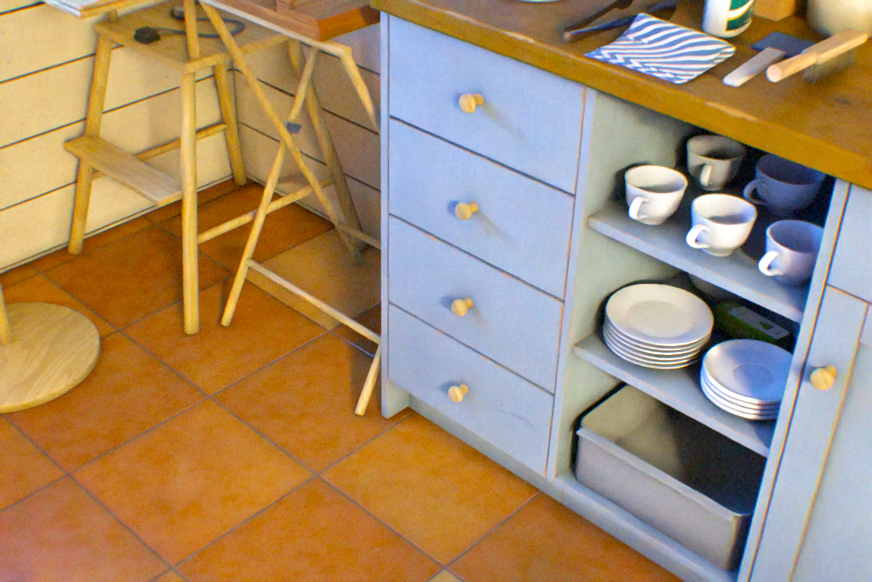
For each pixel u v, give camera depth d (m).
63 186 2.752
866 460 1.526
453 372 2.080
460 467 2.185
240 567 1.959
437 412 2.268
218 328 2.547
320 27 1.889
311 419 2.293
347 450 2.217
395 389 2.273
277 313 2.602
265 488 2.124
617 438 2.074
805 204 1.695
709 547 1.819
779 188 1.680
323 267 2.770
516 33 1.626
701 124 1.462
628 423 2.086
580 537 2.037
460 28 1.693
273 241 2.866
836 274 1.438
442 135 1.850
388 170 1.986
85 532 2.018
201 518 2.054
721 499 1.952
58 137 2.680
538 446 1.992
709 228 1.588
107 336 2.514
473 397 2.067
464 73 1.759
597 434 1.903
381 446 2.230
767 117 1.407
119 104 2.770
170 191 2.414
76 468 2.156
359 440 2.243
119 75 2.736
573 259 1.753
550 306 1.831
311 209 2.992
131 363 2.433
